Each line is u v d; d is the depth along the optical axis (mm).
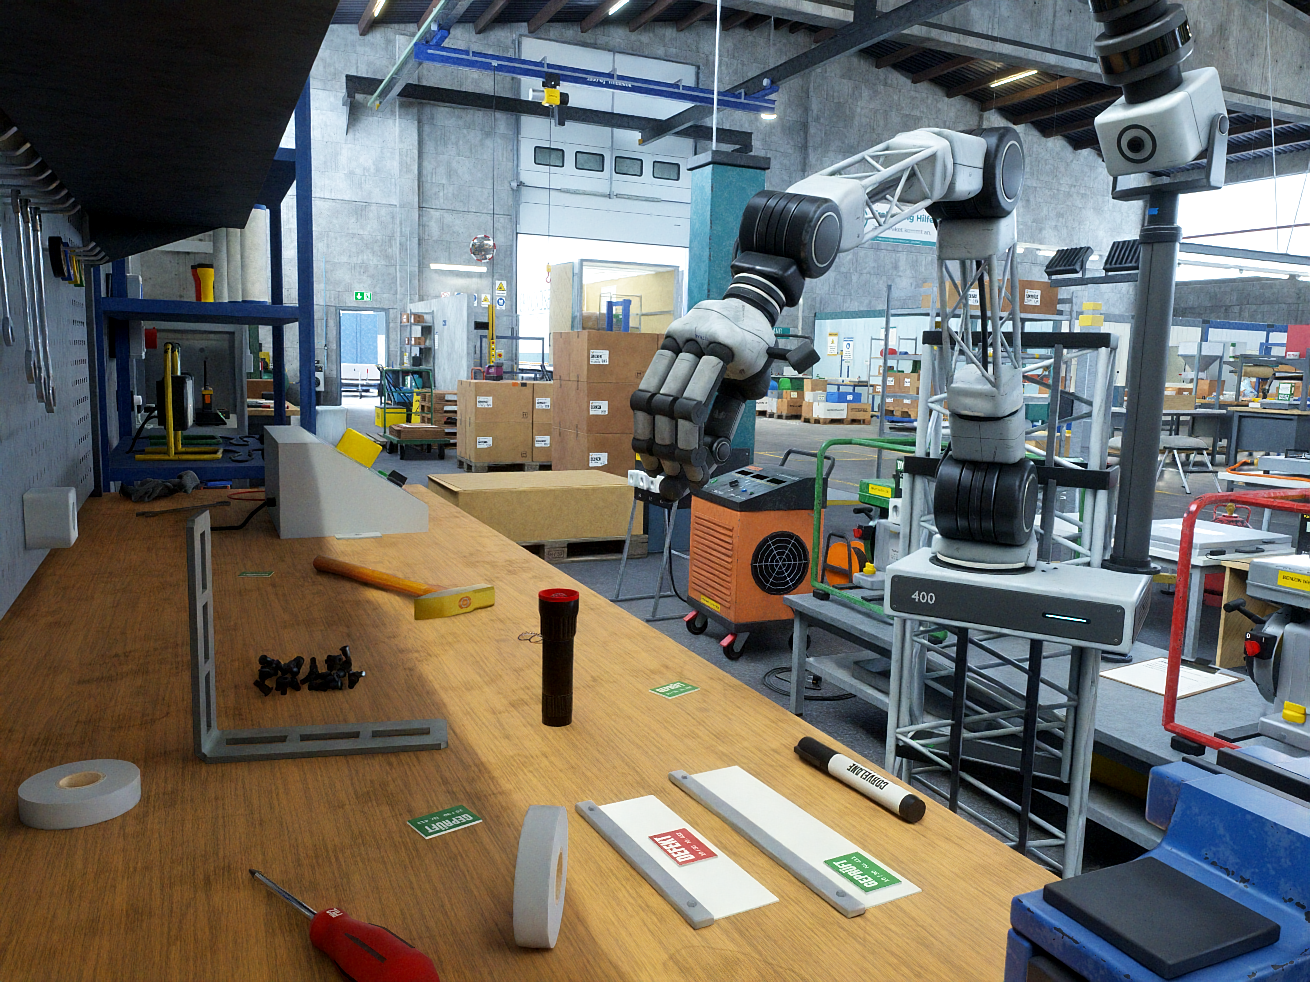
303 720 895
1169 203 1476
